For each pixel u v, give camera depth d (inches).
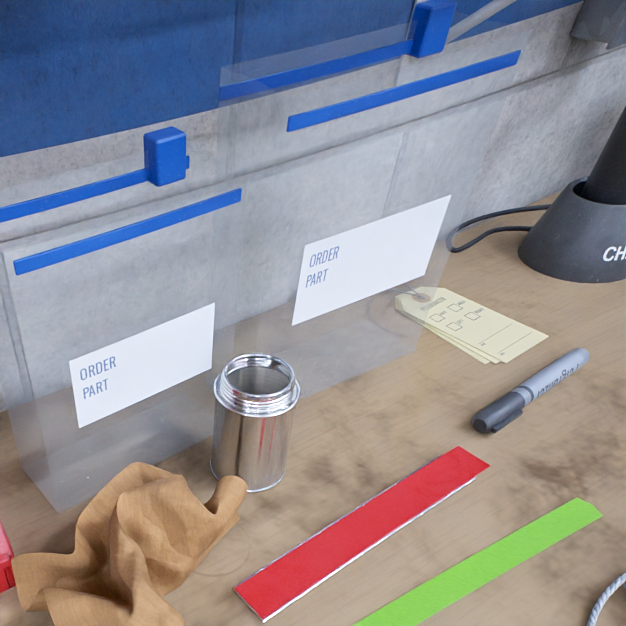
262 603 14.98
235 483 14.48
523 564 16.04
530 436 19.25
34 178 17.22
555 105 27.94
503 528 16.82
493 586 15.58
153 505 14.21
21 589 14.93
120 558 13.76
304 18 19.00
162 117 18.23
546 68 26.22
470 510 17.24
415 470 18.13
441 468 18.09
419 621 14.84
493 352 22.00
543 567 15.99
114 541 13.94
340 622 14.84
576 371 21.38
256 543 16.42
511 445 18.98
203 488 17.77
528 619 14.99
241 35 18.20
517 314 23.75
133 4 16.21
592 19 25.05
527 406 20.19
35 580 14.96
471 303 24.05
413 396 20.58
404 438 19.21
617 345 22.31
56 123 16.74
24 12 15.05
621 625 14.94
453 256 26.79
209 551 15.82
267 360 16.77
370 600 15.26
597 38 25.10
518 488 17.80
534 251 25.79
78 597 13.45
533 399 19.91
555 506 17.36
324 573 15.58
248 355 16.58
